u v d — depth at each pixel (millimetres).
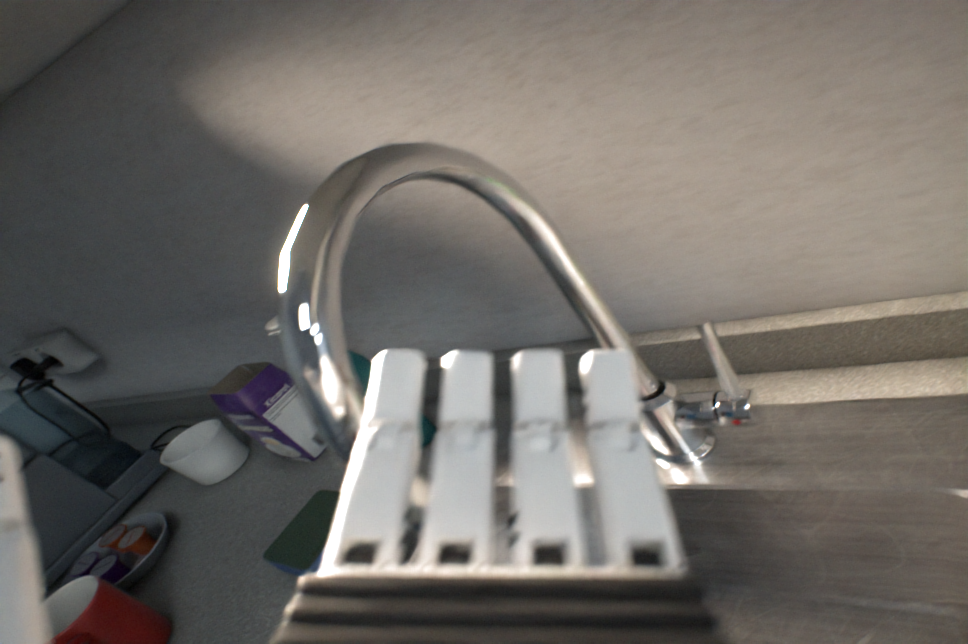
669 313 586
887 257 476
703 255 526
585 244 556
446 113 500
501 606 114
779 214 477
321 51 493
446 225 590
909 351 505
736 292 544
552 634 107
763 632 540
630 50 421
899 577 489
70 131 655
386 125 527
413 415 179
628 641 106
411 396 183
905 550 464
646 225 521
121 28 536
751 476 482
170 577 705
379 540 146
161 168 654
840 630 516
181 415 1074
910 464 434
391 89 499
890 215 450
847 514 458
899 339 499
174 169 649
